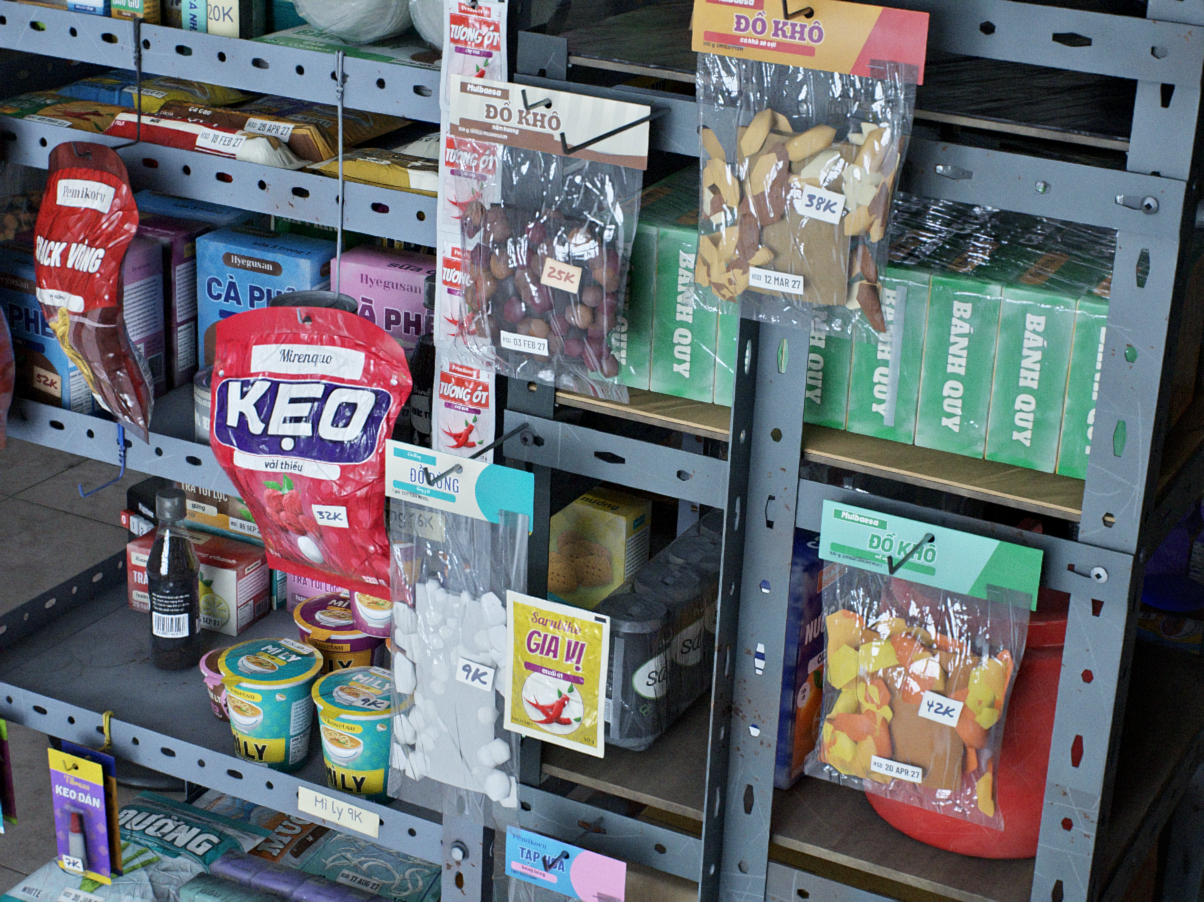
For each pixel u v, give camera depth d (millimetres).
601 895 1776
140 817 2447
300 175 1845
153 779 3042
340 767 2063
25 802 3019
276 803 2076
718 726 1717
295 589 2436
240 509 2435
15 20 1934
